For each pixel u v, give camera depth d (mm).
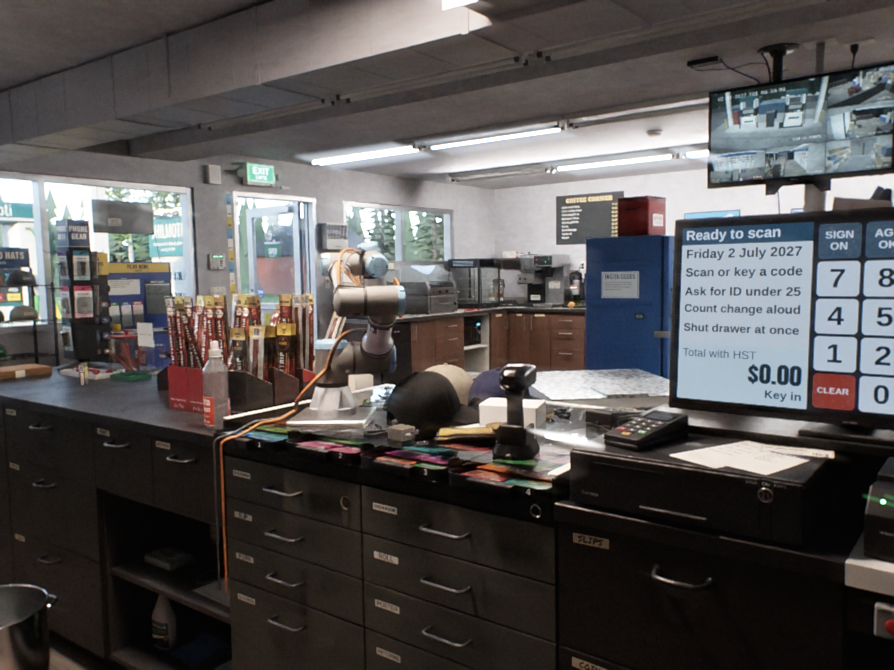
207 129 5035
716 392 1527
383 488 1754
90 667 2712
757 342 1478
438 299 8255
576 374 4242
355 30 2614
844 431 1404
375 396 2578
